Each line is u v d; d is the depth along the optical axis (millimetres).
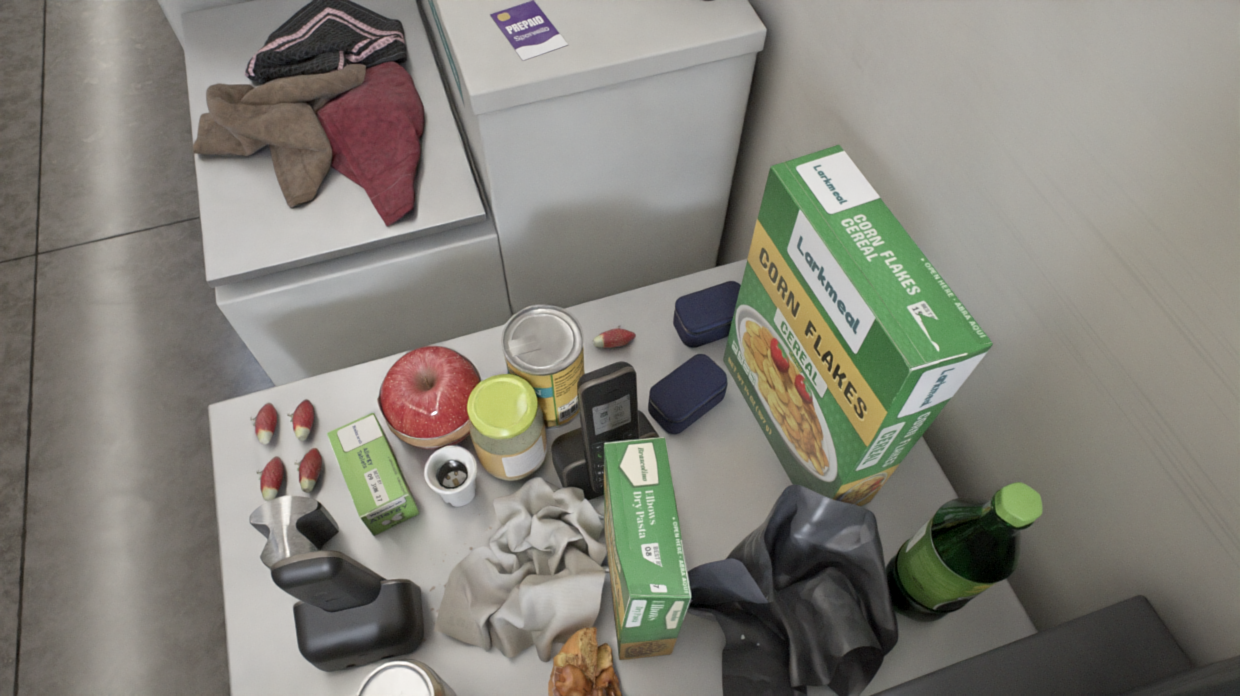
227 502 769
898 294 546
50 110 2007
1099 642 559
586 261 1159
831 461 678
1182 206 490
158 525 1460
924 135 711
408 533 754
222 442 801
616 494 576
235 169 1051
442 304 1133
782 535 713
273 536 677
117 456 1529
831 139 868
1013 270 648
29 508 1476
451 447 743
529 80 852
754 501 772
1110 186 536
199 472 1513
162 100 2029
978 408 743
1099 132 533
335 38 1157
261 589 727
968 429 768
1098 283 568
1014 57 586
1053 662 552
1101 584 650
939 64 667
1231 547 523
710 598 684
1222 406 501
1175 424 538
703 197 1125
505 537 735
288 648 701
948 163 690
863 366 579
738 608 717
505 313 1200
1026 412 680
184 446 1541
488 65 863
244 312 1016
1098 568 648
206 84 1134
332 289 1034
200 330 1676
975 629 713
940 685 544
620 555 556
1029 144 595
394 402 741
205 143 1049
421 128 1077
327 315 1073
